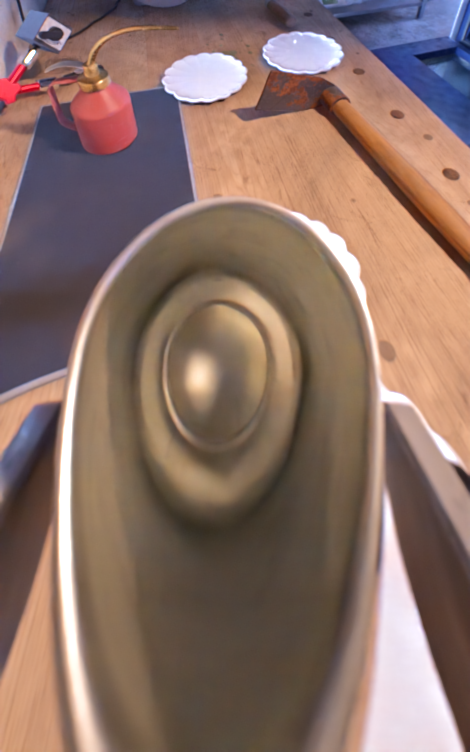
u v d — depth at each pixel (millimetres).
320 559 95
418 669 262
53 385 340
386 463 85
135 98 650
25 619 281
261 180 504
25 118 626
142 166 527
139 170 521
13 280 408
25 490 73
